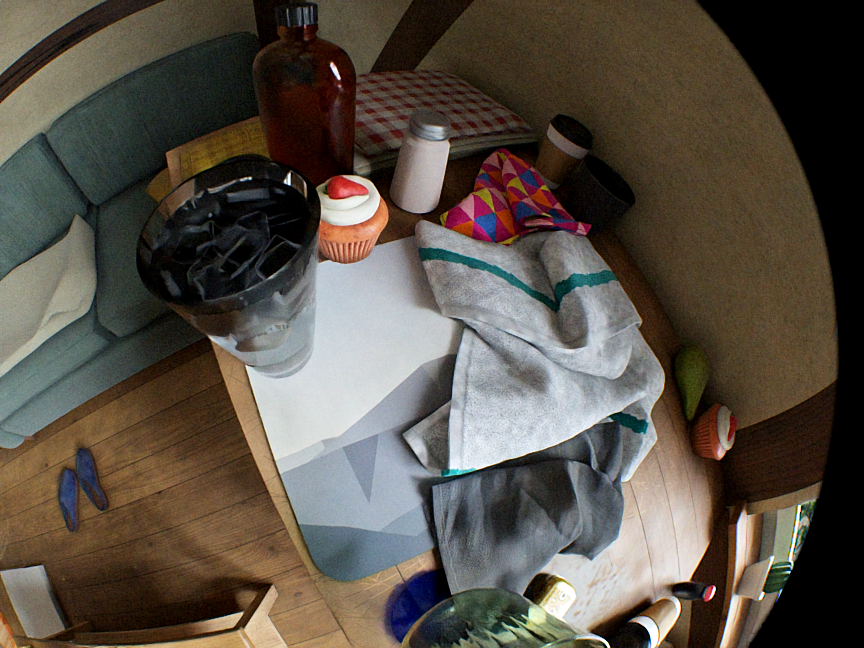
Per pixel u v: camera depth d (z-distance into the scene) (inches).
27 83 15.38
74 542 33.87
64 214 30.52
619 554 7.20
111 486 37.81
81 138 23.38
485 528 7.81
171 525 36.31
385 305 10.79
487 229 11.06
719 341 7.35
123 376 37.78
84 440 40.14
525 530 7.18
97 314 30.21
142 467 39.07
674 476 7.92
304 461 9.07
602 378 9.21
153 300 30.00
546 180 13.05
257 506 37.63
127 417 41.63
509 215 11.47
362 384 9.85
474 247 10.34
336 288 11.04
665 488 7.83
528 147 14.99
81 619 28.36
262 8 25.84
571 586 6.51
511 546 7.32
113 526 35.61
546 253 9.74
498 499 8.14
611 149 9.90
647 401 8.36
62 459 38.79
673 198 7.67
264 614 26.28
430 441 8.84
